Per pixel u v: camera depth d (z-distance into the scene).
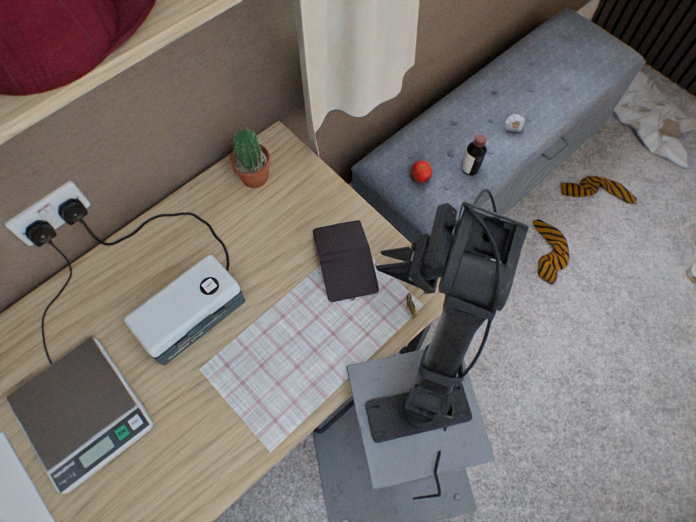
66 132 0.941
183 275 1.041
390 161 1.642
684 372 1.812
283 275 1.148
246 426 1.013
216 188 1.242
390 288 1.134
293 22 1.150
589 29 1.894
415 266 1.029
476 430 0.975
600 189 2.129
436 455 0.956
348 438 1.707
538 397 1.776
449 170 1.628
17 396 1.004
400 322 1.101
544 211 2.084
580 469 1.678
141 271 1.151
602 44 1.861
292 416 1.020
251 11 1.045
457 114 1.728
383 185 1.620
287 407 1.027
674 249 2.015
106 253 1.169
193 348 1.078
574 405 1.765
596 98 1.772
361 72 1.252
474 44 1.848
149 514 0.946
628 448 1.705
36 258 1.102
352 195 1.234
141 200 1.209
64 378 1.019
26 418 0.986
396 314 1.109
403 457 0.954
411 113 1.884
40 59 0.607
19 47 0.589
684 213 2.083
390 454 0.957
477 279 0.687
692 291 1.941
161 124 1.089
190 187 1.243
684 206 2.097
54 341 1.083
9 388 1.041
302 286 1.135
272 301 1.122
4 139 0.633
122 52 0.670
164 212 1.214
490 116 1.730
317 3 1.023
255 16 1.062
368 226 1.200
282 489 1.653
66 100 0.656
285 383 1.047
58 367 1.028
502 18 1.858
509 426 1.736
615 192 2.108
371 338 1.087
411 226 1.615
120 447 0.971
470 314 0.720
